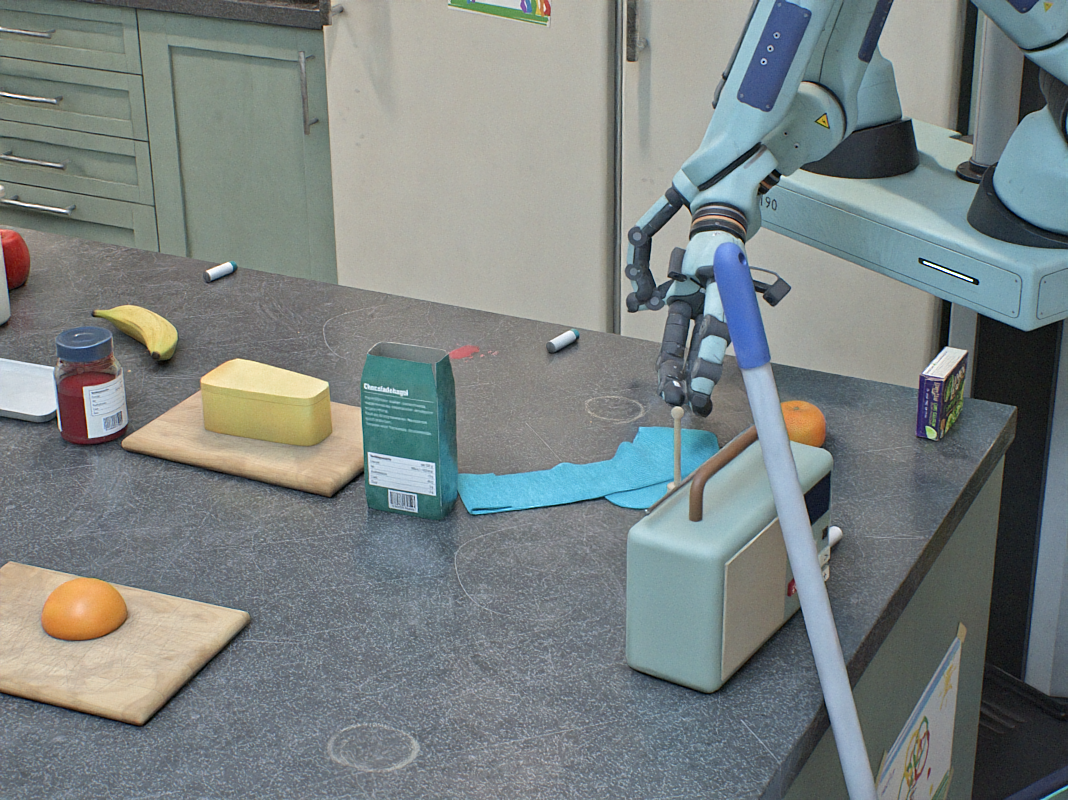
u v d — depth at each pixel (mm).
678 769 1586
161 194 4260
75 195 4371
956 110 3407
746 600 1680
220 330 2419
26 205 4388
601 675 1712
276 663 1736
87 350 2090
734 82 2097
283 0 3957
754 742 1619
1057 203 2268
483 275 3895
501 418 2183
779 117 2102
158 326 2337
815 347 3629
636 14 3475
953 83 3347
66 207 4397
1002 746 2734
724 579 1636
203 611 1786
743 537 1654
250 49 4012
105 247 2688
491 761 1599
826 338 3611
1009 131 2490
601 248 3753
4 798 1562
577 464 2079
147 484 2049
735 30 3462
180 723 1653
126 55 4160
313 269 4154
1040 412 2685
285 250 4178
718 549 1627
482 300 3919
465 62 3730
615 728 1639
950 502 1992
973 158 2525
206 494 2027
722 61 3496
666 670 1689
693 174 2130
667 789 1562
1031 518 2749
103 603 1750
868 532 1938
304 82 3933
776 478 1598
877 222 2419
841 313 3579
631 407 2205
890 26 3335
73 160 4346
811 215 2511
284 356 2345
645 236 2289
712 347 1986
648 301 2320
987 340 2730
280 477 2033
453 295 3945
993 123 2485
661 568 1652
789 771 1615
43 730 1646
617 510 1985
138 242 4341
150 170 4249
